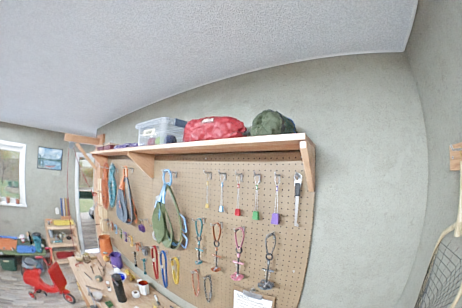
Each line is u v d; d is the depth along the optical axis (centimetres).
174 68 83.0
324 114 65.0
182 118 107.8
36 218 168.4
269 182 71.8
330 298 50.8
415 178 42.1
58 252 184.2
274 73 78.4
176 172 101.2
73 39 45.5
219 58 75.4
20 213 139.4
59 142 229.2
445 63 19.8
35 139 184.6
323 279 54.9
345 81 60.8
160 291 107.0
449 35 13.0
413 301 21.4
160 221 89.8
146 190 117.7
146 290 99.6
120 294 80.9
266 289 59.4
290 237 63.9
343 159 59.4
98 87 94.3
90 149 286.7
